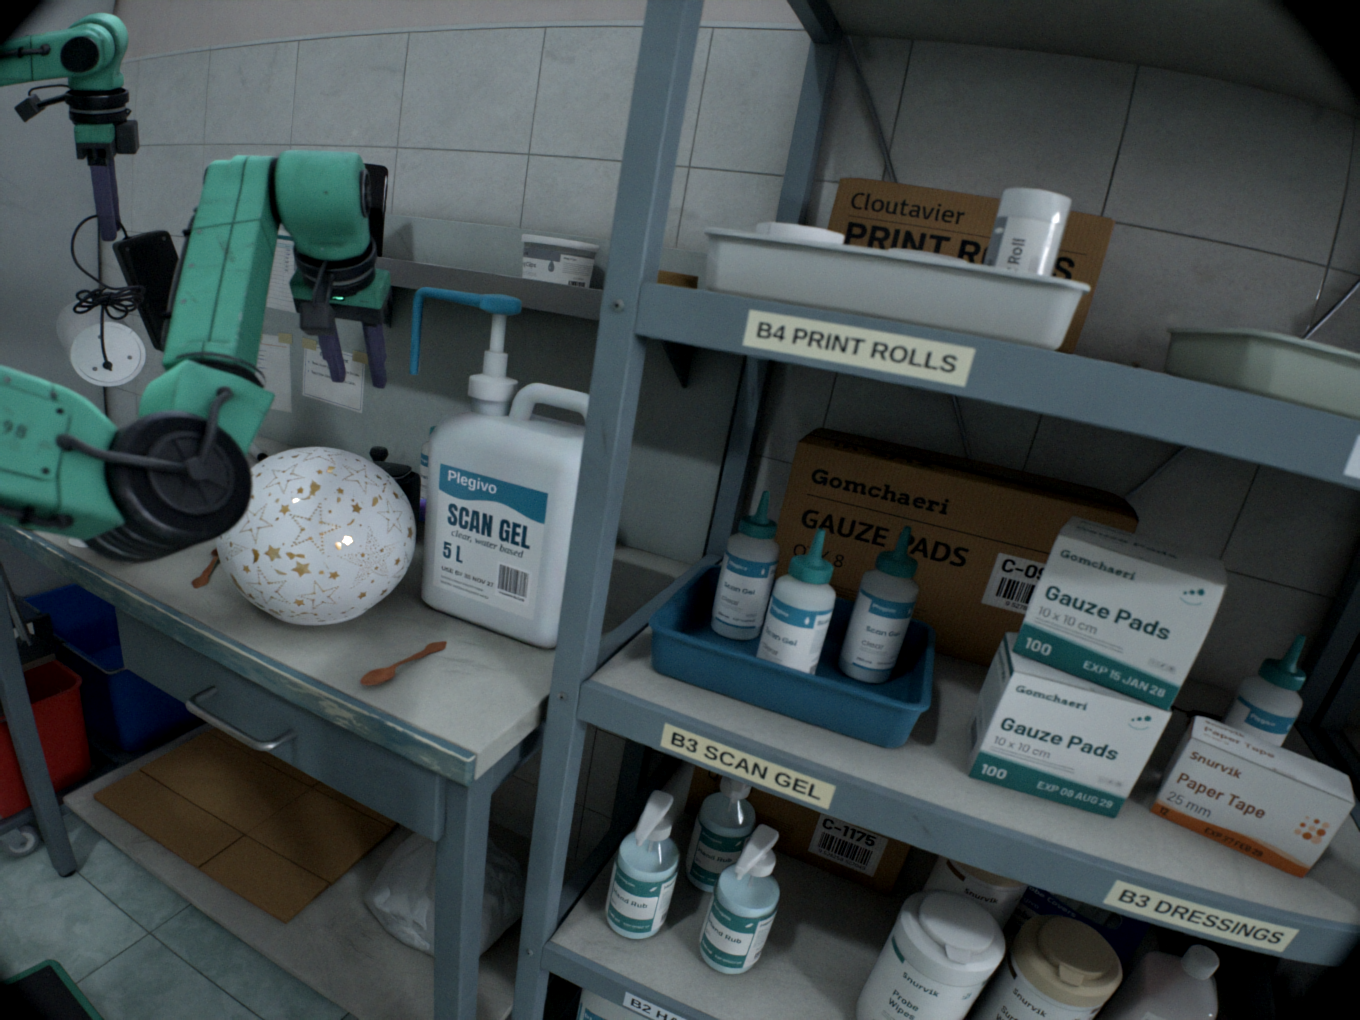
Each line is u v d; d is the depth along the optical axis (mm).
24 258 1303
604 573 616
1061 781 560
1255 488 759
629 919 776
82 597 1605
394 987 977
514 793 1357
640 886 756
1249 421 391
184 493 403
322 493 674
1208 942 859
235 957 1143
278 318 1254
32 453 342
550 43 944
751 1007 726
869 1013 698
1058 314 453
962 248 664
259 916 1044
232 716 723
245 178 515
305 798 1297
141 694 1381
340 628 738
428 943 1019
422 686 664
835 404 927
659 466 1031
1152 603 510
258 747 652
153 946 1120
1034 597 562
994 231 502
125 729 1378
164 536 394
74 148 1316
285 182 519
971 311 475
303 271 592
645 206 501
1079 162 746
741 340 501
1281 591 772
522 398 739
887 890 905
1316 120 633
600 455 569
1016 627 767
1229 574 792
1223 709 762
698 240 941
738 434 948
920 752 614
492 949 1072
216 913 1030
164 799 1218
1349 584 717
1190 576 491
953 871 789
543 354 1057
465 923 686
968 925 657
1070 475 838
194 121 1246
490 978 1021
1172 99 690
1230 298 721
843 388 918
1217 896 469
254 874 1108
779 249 516
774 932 829
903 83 795
